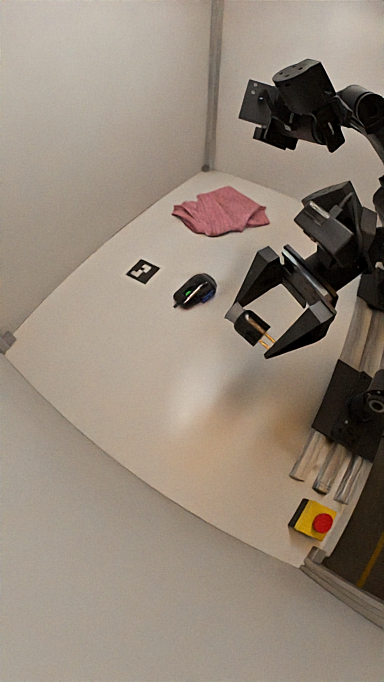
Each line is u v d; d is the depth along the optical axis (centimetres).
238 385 57.6
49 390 57.1
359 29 26.2
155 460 50.3
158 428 53.4
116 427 53.5
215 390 57.2
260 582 20.6
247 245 78.2
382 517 100.7
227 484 47.8
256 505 45.4
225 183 96.7
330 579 27.8
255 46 48.0
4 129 32.0
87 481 24.3
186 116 71.3
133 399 56.4
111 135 54.4
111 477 33.5
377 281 66.8
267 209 88.1
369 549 92.7
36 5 15.5
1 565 5.8
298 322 28.8
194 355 61.1
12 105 29.6
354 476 44.4
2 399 26.9
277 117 26.5
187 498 46.6
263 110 27.2
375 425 48.2
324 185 79.6
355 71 39.0
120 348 62.1
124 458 50.4
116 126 53.5
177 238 79.5
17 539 8.1
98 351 61.7
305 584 26.3
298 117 27.2
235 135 83.4
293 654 7.3
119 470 42.6
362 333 63.5
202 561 20.2
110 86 42.9
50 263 64.4
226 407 55.4
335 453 46.7
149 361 60.5
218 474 48.8
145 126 61.2
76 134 46.2
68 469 23.5
